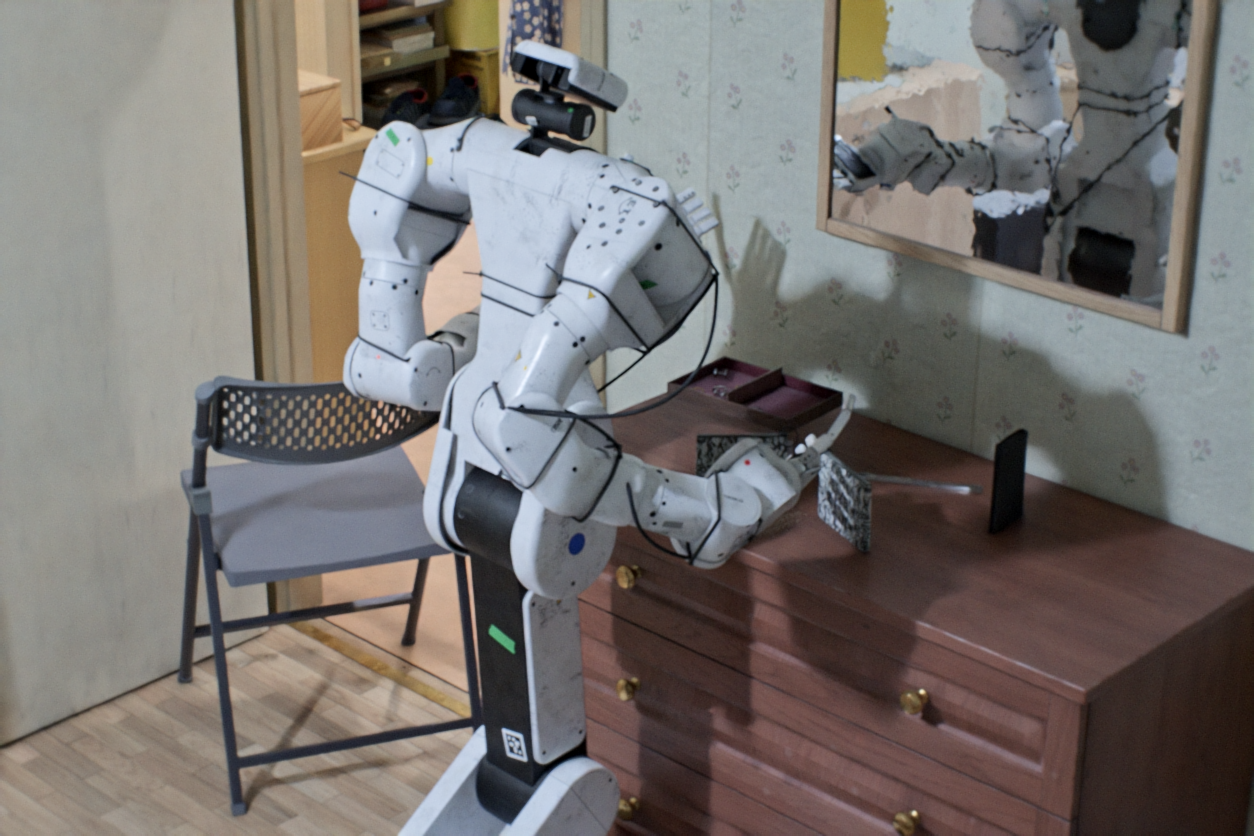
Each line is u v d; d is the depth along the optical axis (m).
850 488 3.222
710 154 3.739
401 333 3.139
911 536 3.268
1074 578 3.153
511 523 3.062
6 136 4.131
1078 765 2.947
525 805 3.250
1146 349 3.267
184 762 4.443
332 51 7.547
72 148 4.236
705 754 3.418
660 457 3.510
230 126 4.479
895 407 3.614
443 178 3.081
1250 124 3.060
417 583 4.692
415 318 3.149
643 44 3.775
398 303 3.130
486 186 3.015
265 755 4.285
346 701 4.653
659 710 3.474
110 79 4.255
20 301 4.244
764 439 3.332
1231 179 3.102
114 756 4.462
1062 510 3.346
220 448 4.169
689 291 2.846
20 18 4.088
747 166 3.691
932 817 3.137
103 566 4.543
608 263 2.759
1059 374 3.382
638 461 2.848
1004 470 3.250
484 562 3.148
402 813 4.285
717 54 3.671
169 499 4.617
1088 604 3.085
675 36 3.722
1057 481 3.437
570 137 2.943
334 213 4.946
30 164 4.182
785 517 3.323
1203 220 3.148
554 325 2.776
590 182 2.892
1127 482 3.351
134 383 4.478
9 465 4.322
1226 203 3.117
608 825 3.304
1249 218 3.099
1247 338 3.150
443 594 5.070
